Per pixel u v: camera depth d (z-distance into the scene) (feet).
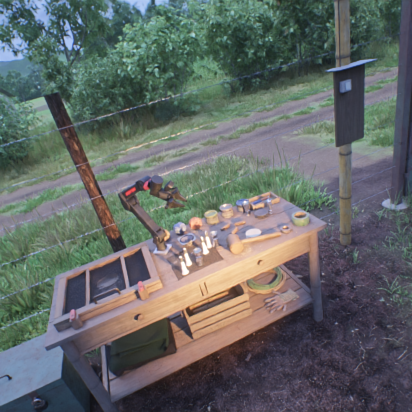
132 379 5.783
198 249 5.344
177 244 6.168
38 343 6.206
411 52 7.941
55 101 5.721
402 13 7.652
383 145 15.012
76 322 4.602
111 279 5.611
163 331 6.089
